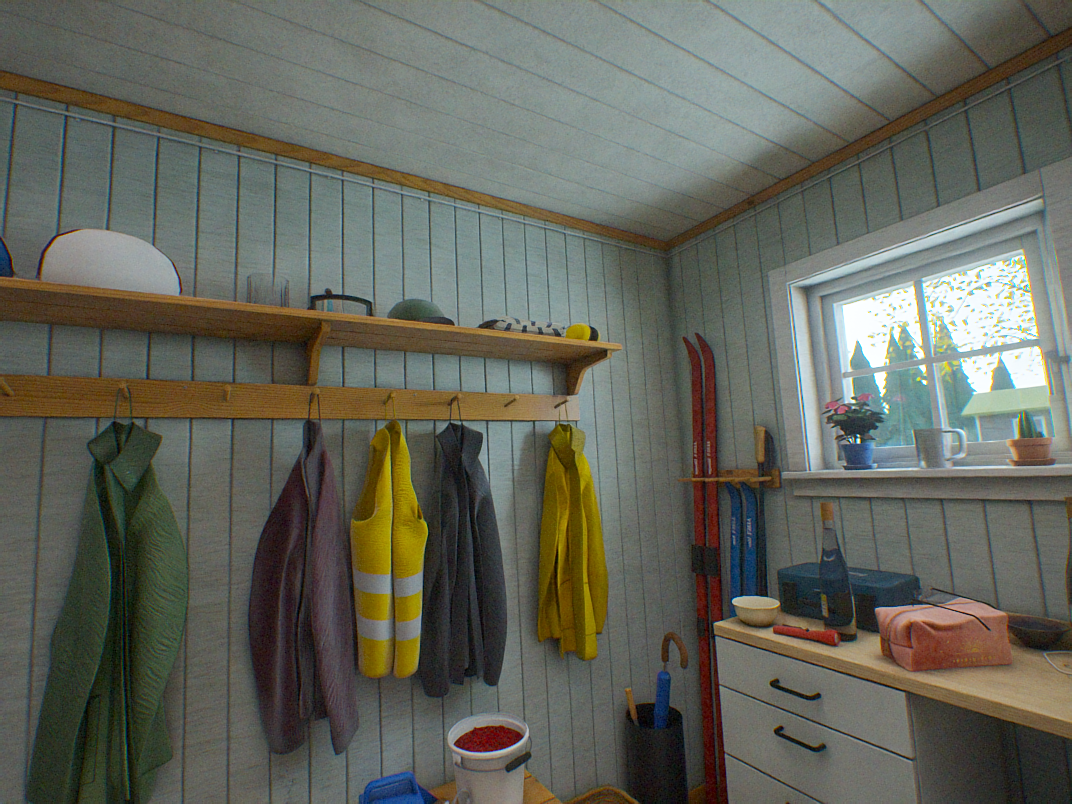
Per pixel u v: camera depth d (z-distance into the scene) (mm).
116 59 1171
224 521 1324
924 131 1484
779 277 1857
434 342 1539
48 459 1159
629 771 1793
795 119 1509
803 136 1592
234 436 1360
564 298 2003
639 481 2088
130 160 1313
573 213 2018
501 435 1782
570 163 1681
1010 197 1307
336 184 1588
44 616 1122
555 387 1927
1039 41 1244
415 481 1602
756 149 1650
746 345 1987
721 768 1892
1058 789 1212
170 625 1130
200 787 1227
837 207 1695
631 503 2051
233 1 1049
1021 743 1273
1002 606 1314
